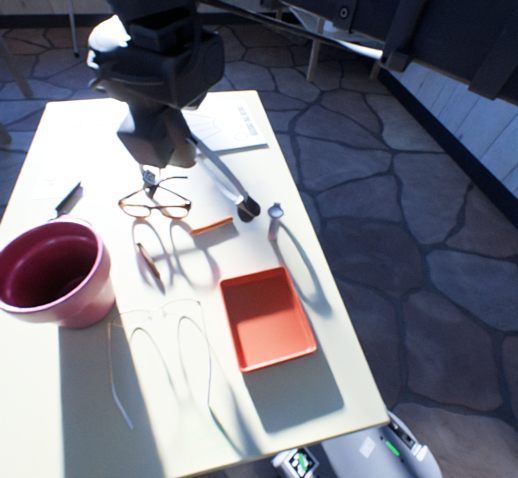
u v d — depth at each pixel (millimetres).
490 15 131
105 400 392
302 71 2248
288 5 222
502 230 1377
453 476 810
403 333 1053
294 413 397
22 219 565
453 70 152
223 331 459
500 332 1075
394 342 1028
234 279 496
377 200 1447
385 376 959
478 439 866
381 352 1005
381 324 1066
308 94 2036
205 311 477
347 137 1753
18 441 360
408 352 1010
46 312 338
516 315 1117
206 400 400
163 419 384
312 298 501
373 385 423
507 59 133
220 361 432
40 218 569
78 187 618
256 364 429
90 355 425
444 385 952
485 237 1345
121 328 452
